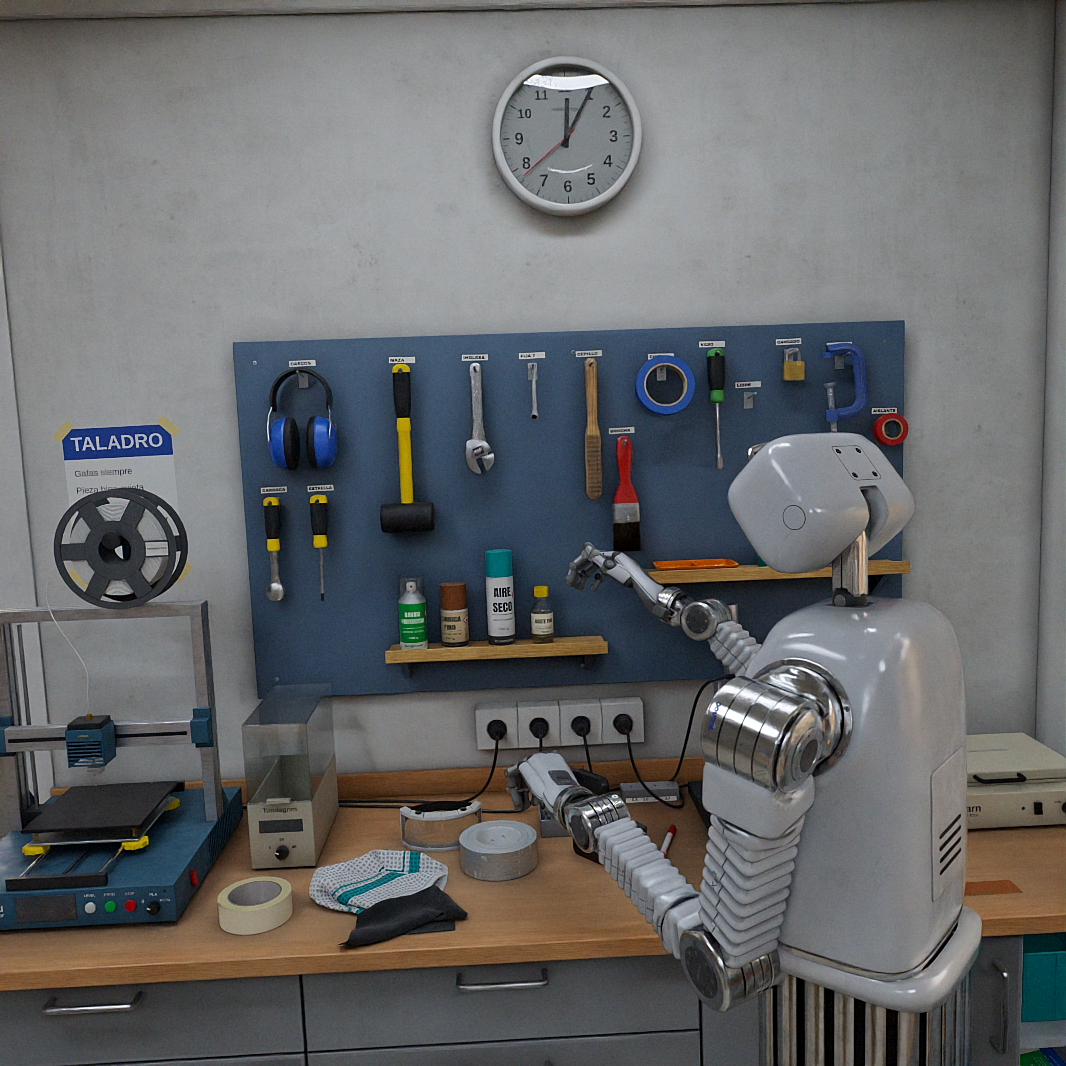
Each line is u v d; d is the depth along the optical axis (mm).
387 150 1846
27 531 1897
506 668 1945
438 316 1887
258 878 1560
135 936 1470
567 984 1466
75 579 1918
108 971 1391
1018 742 1885
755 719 917
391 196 1857
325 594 1913
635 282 1894
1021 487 1972
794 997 1071
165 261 1855
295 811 1658
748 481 1066
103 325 1864
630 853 1248
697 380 1891
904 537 1975
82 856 1572
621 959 1465
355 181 1851
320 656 1927
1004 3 1858
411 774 1978
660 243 1887
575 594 1932
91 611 1664
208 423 1894
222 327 1873
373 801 1952
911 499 1083
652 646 1951
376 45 1823
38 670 1931
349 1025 1460
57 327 1861
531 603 1931
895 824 969
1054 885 1524
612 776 1995
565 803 1378
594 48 1839
